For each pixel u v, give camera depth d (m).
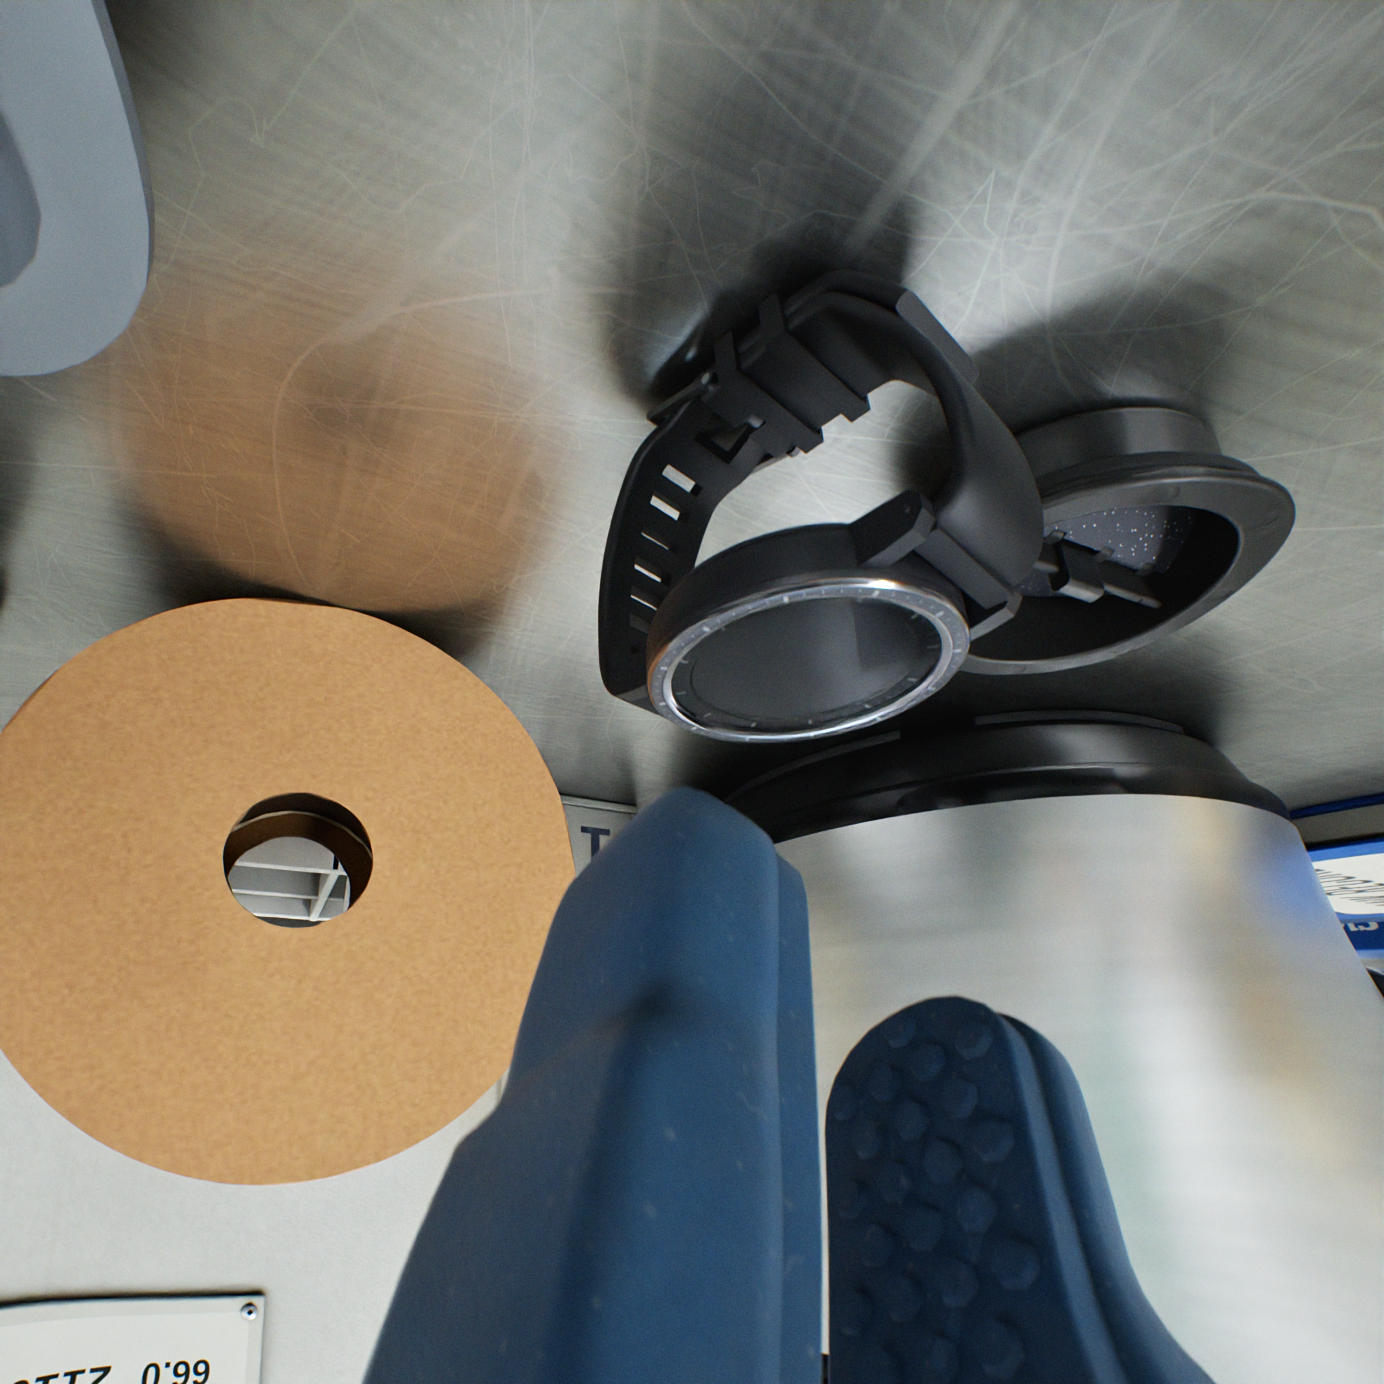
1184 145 0.110
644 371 0.142
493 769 0.210
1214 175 0.114
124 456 0.159
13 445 0.155
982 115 0.103
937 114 0.103
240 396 0.146
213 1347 0.392
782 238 0.117
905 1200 0.055
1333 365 0.142
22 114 0.080
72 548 0.186
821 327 0.123
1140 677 0.241
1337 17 0.106
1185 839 0.230
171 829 0.177
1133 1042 0.210
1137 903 0.222
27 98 0.079
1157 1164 0.199
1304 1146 0.202
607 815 0.341
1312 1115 0.205
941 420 0.150
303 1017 0.174
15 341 0.101
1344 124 0.114
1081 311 0.127
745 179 0.109
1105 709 0.261
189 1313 0.393
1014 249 0.118
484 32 0.095
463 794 0.205
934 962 0.235
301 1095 0.169
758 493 0.170
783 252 0.120
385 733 0.202
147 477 0.165
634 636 0.150
